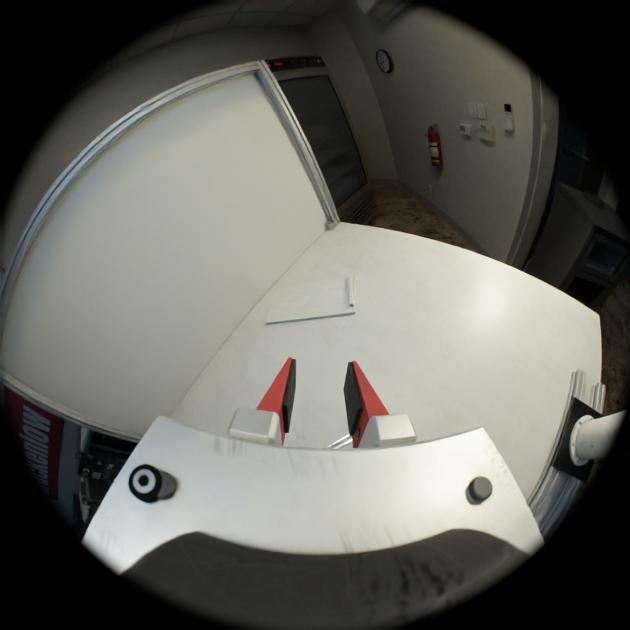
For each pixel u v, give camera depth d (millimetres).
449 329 449
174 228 468
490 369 342
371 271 670
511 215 757
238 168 519
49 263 181
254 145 508
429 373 415
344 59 1023
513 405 265
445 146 1039
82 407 324
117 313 411
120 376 456
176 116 283
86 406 340
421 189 1906
